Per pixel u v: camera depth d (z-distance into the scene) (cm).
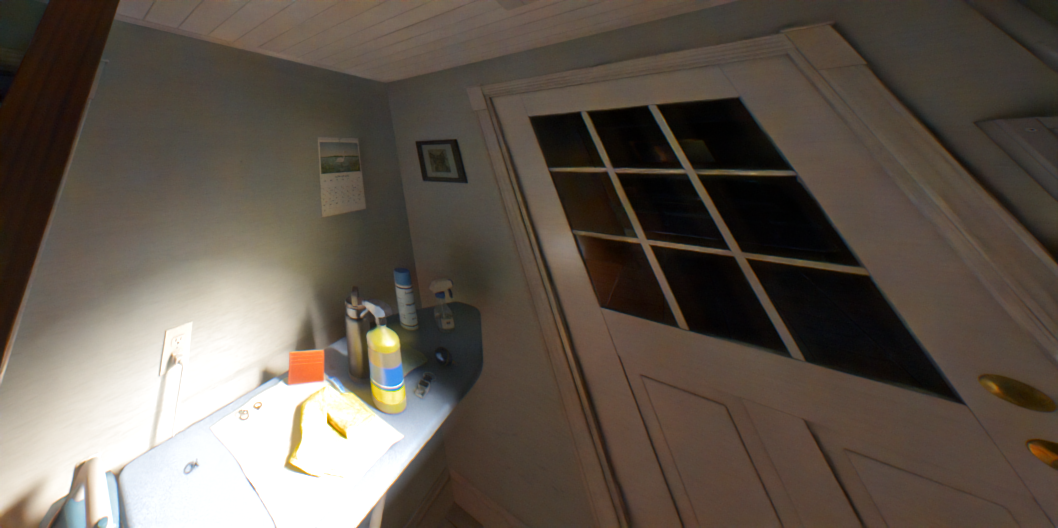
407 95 172.7
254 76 122.9
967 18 66.3
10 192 14.1
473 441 110.7
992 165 60.9
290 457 59.2
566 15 102.1
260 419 69.0
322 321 103.3
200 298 83.0
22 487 54.7
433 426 67.0
